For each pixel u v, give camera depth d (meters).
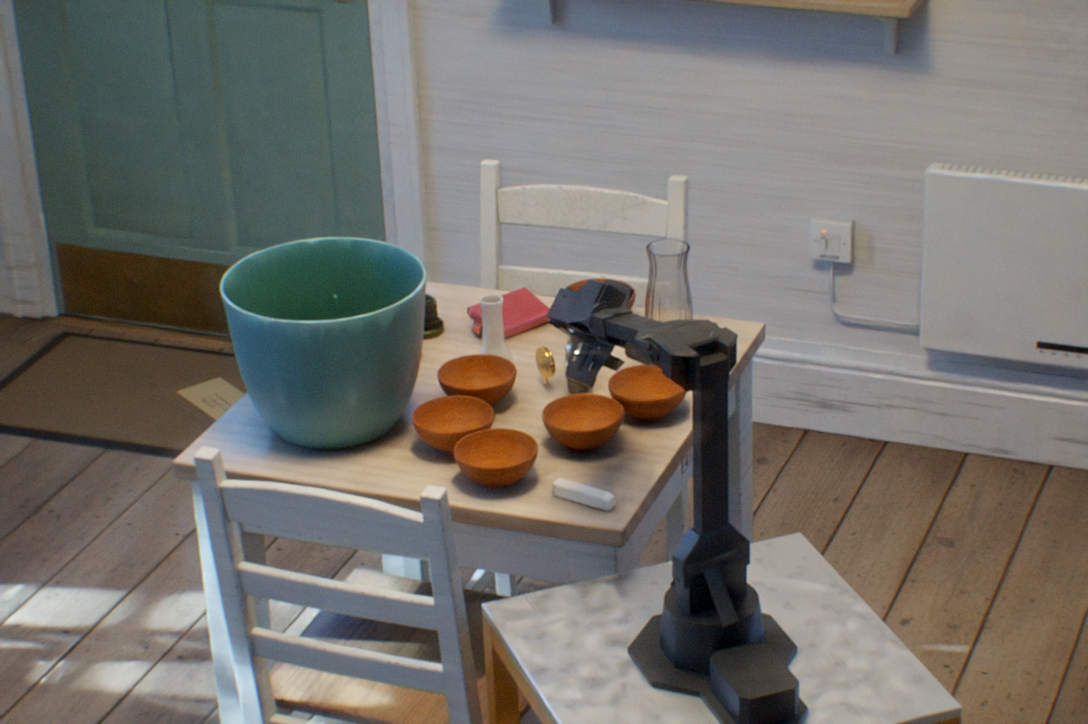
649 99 4.993
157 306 5.683
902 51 4.752
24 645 4.504
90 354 5.599
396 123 5.209
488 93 5.120
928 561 4.681
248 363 3.498
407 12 5.074
